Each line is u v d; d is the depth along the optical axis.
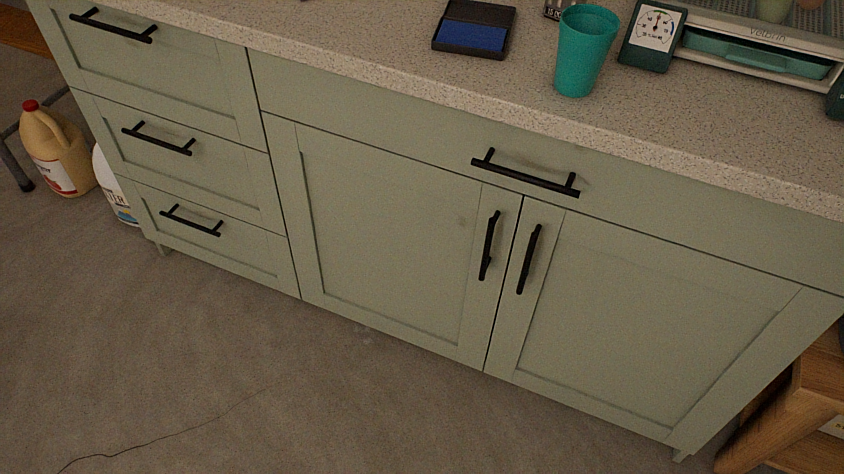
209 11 0.952
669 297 1.025
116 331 1.609
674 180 0.842
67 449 1.408
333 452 1.424
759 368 1.050
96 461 1.393
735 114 0.830
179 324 1.629
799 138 0.802
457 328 1.375
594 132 0.808
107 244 1.794
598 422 1.492
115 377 1.526
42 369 1.533
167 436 1.435
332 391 1.521
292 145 1.127
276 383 1.530
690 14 0.851
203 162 1.305
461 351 1.427
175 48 1.076
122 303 1.665
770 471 1.429
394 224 1.189
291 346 1.598
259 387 1.522
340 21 0.946
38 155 1.766
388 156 1.043
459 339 1.391
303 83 0.999
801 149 0.788
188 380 1.527
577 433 1.472
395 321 1.458
